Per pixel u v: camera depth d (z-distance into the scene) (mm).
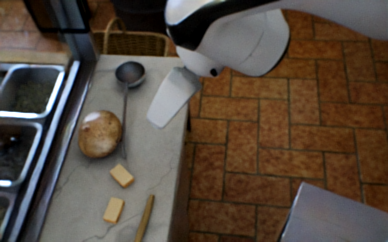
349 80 2055
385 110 1932
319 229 857
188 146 1916
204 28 463
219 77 2141
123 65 964
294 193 1736
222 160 1858
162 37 1418
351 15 353
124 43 1487
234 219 1694
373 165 1777
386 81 2029
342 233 848
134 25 2260
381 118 1909
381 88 2008
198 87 674
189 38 478
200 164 1856
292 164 1814
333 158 1813
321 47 2197
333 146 1848
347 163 1793
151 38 1443
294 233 857
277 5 387
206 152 1889
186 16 466
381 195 1697
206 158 1871
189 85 638
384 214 863
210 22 453
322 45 2205
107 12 2522
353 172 1767
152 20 2211
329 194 899
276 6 389
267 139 1900
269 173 1799
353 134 1876
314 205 888
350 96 1997
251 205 1722
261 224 1672
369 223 855
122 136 836
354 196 1705
